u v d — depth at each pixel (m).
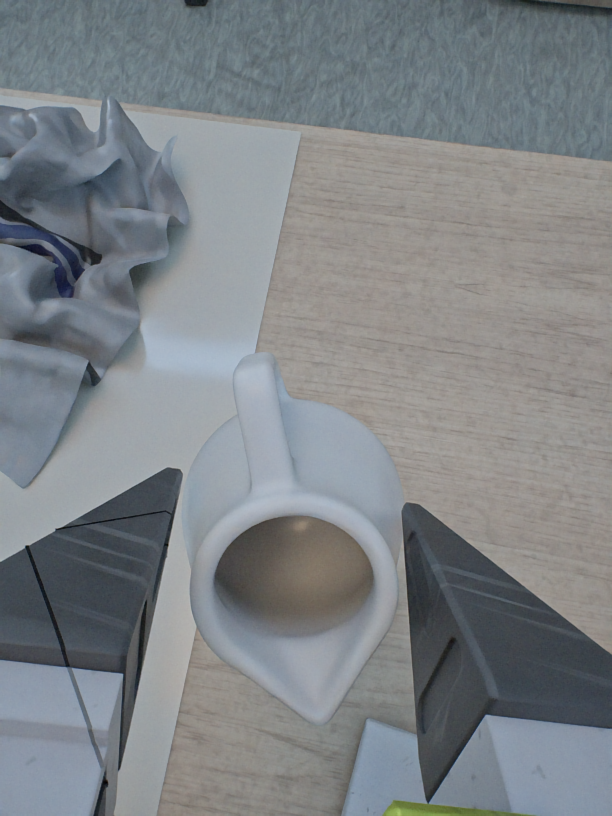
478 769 0.089
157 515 0.119
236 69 1.451
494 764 0.085
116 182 0.434
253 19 1.495
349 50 1.455
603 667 0.098
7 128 0.408
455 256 0.452
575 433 0.409
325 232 0.462
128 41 1.490
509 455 0.406
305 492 0.121
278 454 0.123
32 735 0.079
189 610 0.384
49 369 0.391
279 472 0.123
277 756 0.359
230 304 0.446
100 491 0.409
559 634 0.105
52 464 0.415
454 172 0.474
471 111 1.388
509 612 0.108
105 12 1.521
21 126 0.404
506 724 0.089
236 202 0.472
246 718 0.365
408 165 0.477
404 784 0.341
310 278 0.451
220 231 0.465
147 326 0.444
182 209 0.462
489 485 0.401
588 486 0.398
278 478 0.123
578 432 0.409
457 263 0.450
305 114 1.404
